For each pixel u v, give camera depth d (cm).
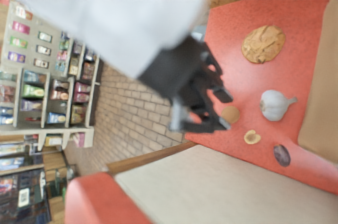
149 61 9.2
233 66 30.2
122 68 10.2
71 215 12.0
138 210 10.1
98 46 8.6
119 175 14.3
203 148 32.1
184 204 11.9
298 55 22.2
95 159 226.2
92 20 7.1
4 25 347.6
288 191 17.3
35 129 174.1
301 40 22.0
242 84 28.6
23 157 344.3
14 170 280.3
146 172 16.3
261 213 12.1
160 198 12.1
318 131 15.2
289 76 23.0
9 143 389.0
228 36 31.3
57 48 195.5
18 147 384.9
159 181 14.9
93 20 7.2
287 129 22.7
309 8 21.3
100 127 218.1
